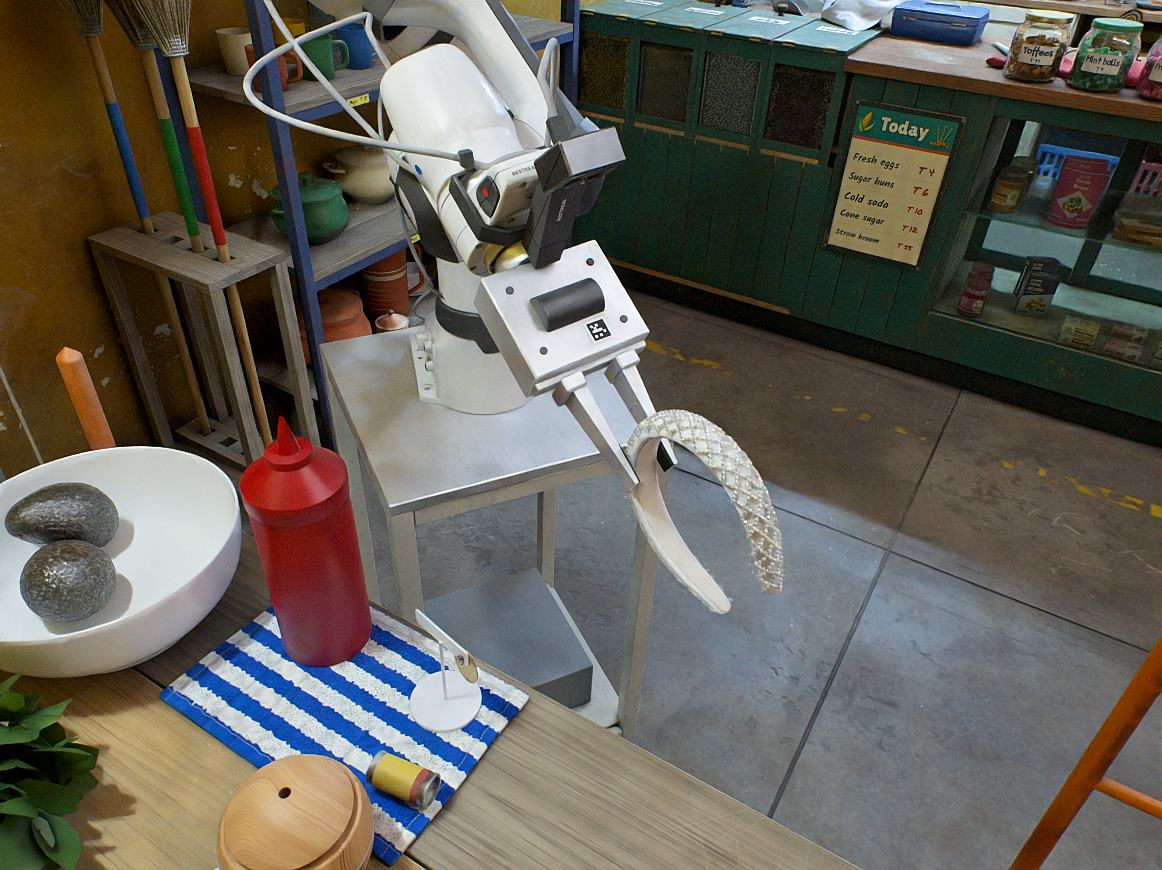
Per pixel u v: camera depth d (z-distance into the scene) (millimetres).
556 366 600
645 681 1708
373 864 601
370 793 639
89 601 706
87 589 702
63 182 1780
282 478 623
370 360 1194
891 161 2379
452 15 721
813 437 2413
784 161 2546
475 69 653
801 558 2012
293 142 2255
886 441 2411
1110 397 2401
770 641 1804
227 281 1723
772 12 2722
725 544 2041
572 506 2131
